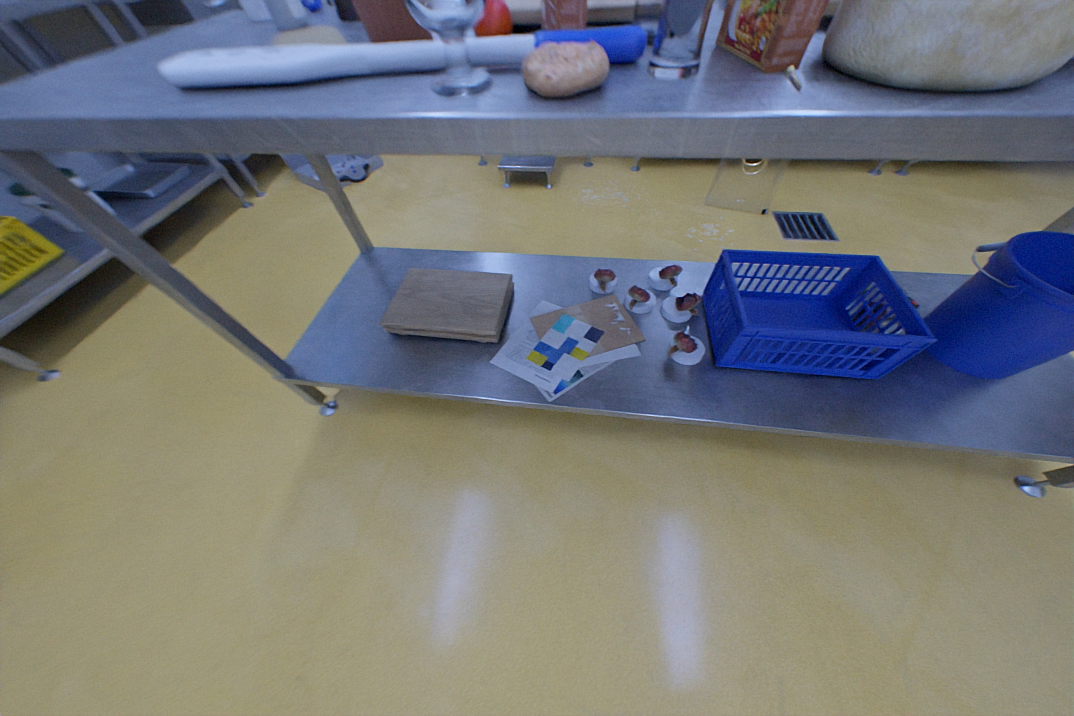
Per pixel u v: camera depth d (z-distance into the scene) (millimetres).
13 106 427
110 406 1221
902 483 938
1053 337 709
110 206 1640
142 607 856
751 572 836
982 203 1672
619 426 1078
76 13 1714
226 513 981
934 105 294
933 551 842
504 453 1045
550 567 863
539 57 344
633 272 1144
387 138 366
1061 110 277
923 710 686
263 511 979
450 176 2108
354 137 370
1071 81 309
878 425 790
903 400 824
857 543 860
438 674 754
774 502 926
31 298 1255
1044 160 303
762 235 1610
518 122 336
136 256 619
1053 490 909
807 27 334
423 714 718
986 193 1719
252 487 1022
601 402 861
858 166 1935
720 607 799
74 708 751
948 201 1695
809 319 971
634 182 1955
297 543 925
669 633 776
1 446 1147
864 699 699
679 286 1066
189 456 1091
